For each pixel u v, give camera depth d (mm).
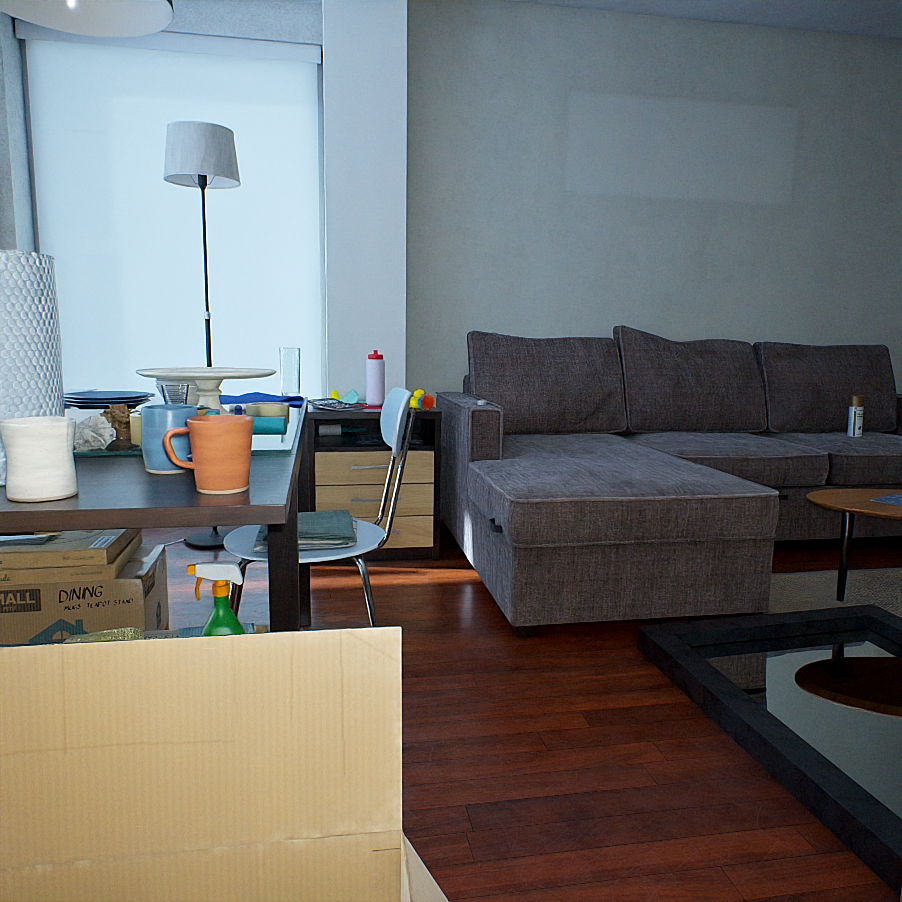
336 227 3325
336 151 3276
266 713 780
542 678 2078
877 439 3565
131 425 1212
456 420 3185
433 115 3567
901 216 4103
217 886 787
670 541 2346
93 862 761
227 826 781
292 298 3885
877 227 4087
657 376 3640
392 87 3278
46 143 3571
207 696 768
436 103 3561
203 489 912
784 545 3475
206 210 3745
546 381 3539
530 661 2186
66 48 3528
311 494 3015
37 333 958
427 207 3628
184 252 3756
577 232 3783
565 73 3651
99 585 1914
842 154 3983
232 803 780
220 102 3684
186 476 1021
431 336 3728
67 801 753
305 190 3817
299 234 3844
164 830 770
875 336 4187
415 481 3089
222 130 3067
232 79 3679
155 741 763
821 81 3899
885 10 3602
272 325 3886
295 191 3809
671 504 2327
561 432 3554
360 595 2720
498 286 3751
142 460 1141
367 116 3278
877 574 3005
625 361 3692
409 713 1874
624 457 2871
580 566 2326
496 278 3743
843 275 4093
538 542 2268
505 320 3785
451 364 3768
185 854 776
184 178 3264
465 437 2974
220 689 770
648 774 1628
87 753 753
